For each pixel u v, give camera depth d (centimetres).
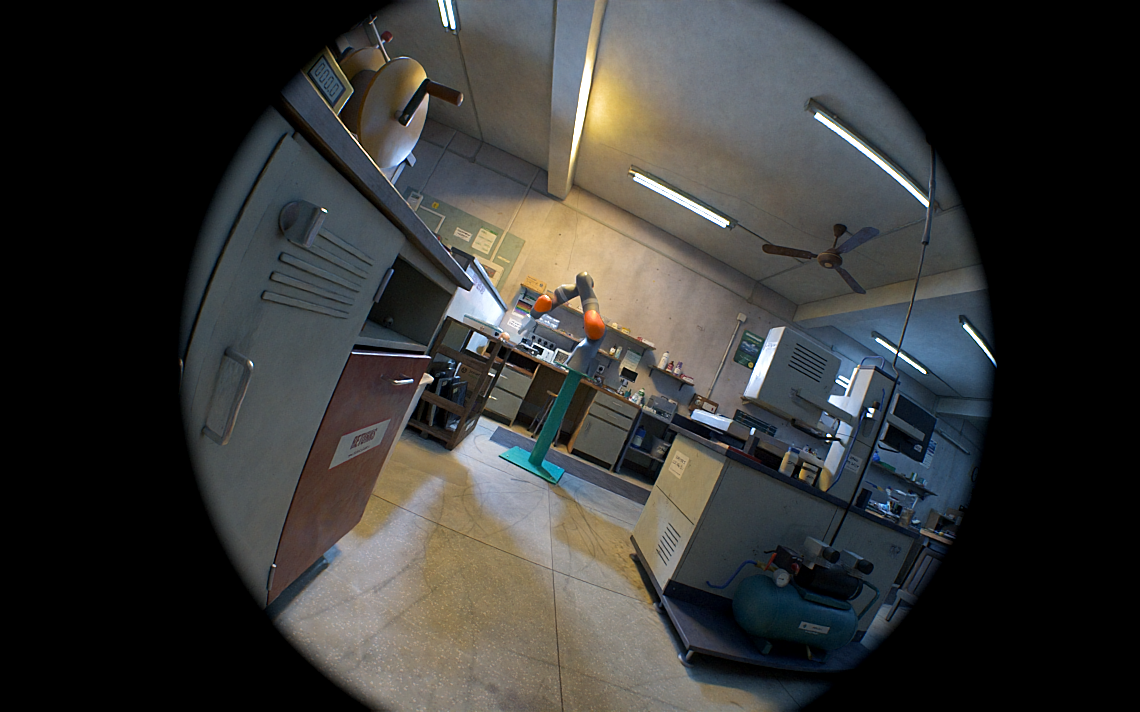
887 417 148.2
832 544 143.2
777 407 146.4
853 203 254.5
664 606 140.8
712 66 203.6
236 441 36.2
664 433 434.9
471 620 90.7
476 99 337.5
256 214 27.0
